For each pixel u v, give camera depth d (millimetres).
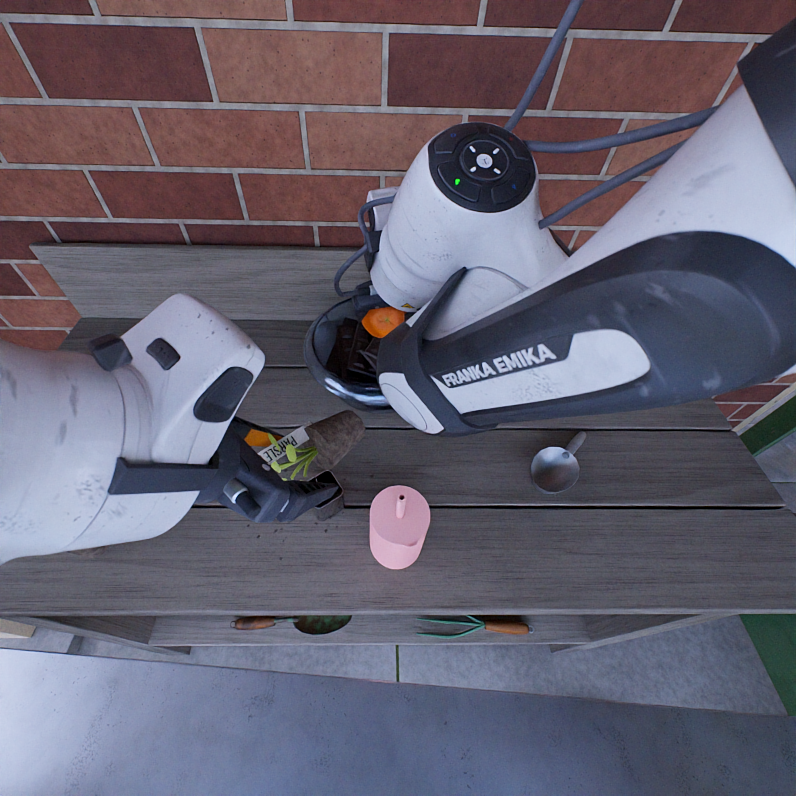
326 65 512
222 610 465
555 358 153
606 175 622
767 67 101
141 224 681
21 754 376
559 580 494
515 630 923
